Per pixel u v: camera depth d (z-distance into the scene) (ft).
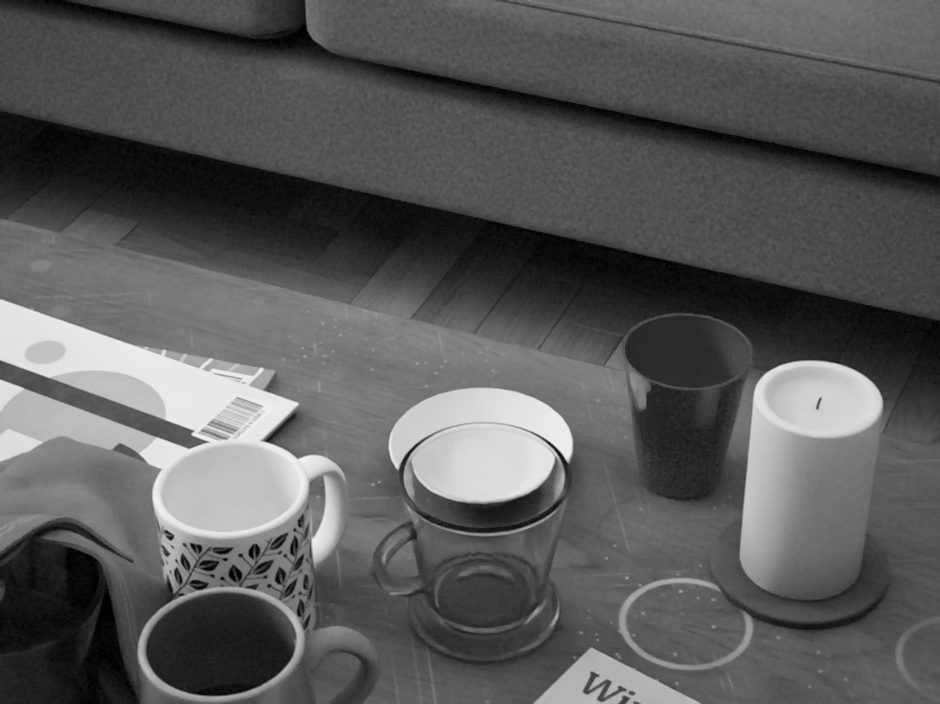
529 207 6.258
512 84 5.971
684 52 5.681
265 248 7.334
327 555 3.832
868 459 3.632
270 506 3.758
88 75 6.683
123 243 7.367
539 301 7.052
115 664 3.644
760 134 5.731
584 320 6.958
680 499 4.043
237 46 6.421
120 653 3.617
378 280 7.163
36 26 6.661
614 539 3.948
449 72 6.038
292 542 3.564
